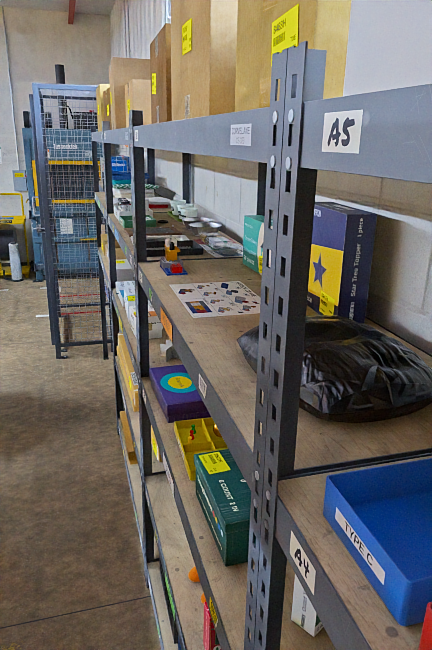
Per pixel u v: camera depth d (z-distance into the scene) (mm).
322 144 436
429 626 404
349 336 899
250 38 745
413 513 576
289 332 576
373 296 1244
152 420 1629
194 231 2220
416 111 319
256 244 1618
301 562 545
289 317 529
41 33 6419
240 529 1022
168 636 1833
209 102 875
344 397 745
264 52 704
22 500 2652
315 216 1236
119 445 3146
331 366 789
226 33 848
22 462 2961
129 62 2281
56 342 4304
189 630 1384
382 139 355
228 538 1026
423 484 606
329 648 884
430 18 336
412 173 327
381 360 824
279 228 531
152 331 2231
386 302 1194
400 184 1113
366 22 410
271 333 575
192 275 1582
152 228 2336
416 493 607
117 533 2445
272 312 567
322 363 800
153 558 2155
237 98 813
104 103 2968
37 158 3979
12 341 4701
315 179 527
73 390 3817
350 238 1099
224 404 813
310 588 527
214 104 878
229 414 780
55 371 4119
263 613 705
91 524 2498
